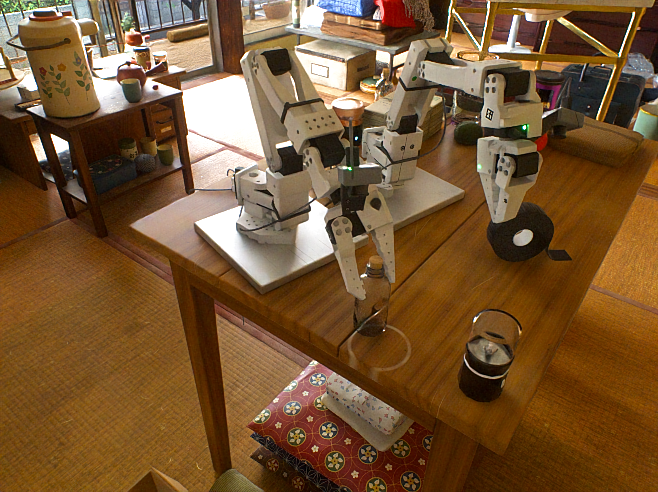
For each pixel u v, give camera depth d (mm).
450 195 821
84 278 1729
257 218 723
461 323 602
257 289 638
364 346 568
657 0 3657
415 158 738
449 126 1100
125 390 1356
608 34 3937
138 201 2153
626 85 2710
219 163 2460
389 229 534
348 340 575
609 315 1641
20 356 1442
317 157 530
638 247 1962
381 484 984
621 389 1398
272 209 693
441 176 908
